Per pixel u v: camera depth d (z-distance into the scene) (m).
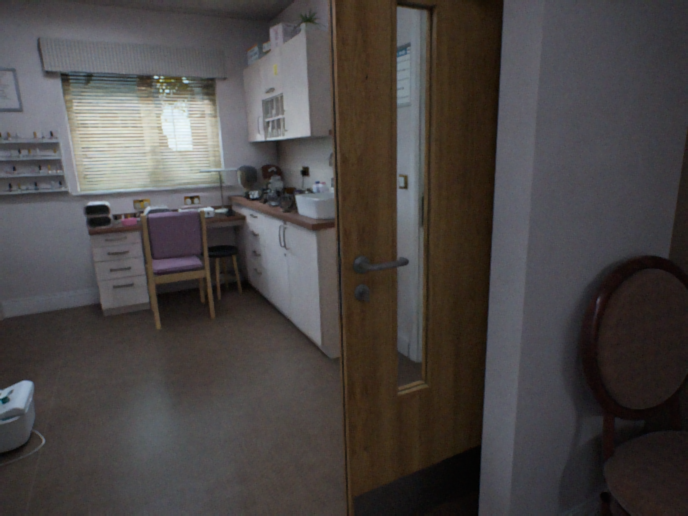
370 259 1.313
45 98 3.679
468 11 1.298
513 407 1.249
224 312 3.816
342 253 1.268
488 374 1.321
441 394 1.559
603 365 1.196
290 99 3.343
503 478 1.324
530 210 1.111
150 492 1.809
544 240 1.156
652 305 1.234
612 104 1.172
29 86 3.616
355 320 1.332
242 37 4.278
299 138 3.686
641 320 1.223
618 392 1.217
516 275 1.176
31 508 1.745
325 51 3.041
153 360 2.967
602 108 1.158
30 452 2.077
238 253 4.572
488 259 1.534
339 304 1.332
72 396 2.552
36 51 3.592
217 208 4.470
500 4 1.345
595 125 1.158
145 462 1.986
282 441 2.101
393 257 1.346
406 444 1.530
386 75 1.219
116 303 3.770
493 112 1.416
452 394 1.584
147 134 4.124
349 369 1.357
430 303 1.458
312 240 2.750
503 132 1.150
